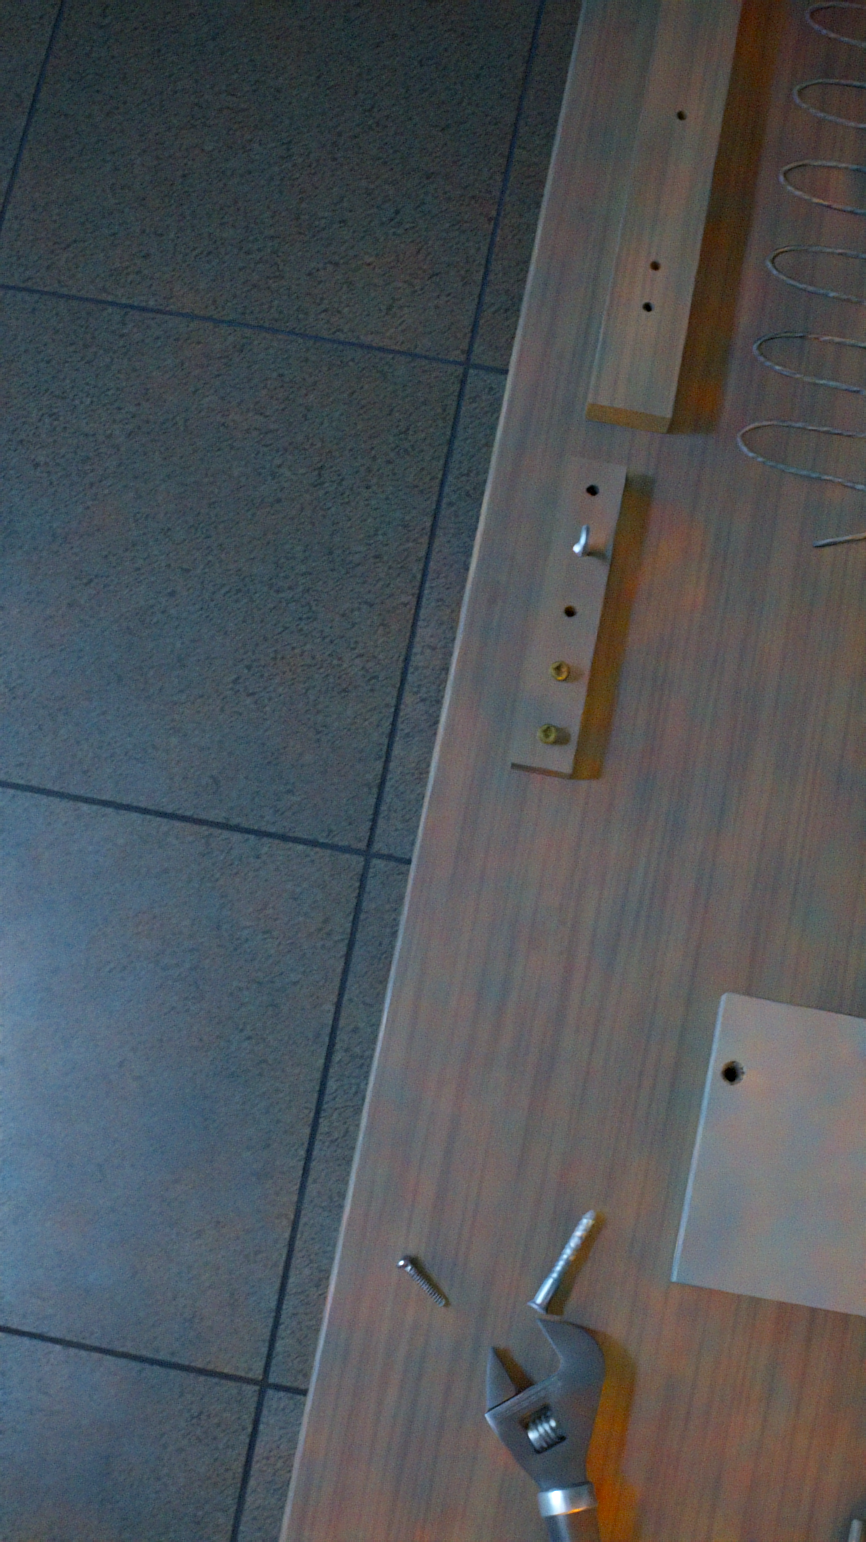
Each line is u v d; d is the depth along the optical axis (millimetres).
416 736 1784
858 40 1046
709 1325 943
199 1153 1728
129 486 1817
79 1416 1693
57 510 1813
